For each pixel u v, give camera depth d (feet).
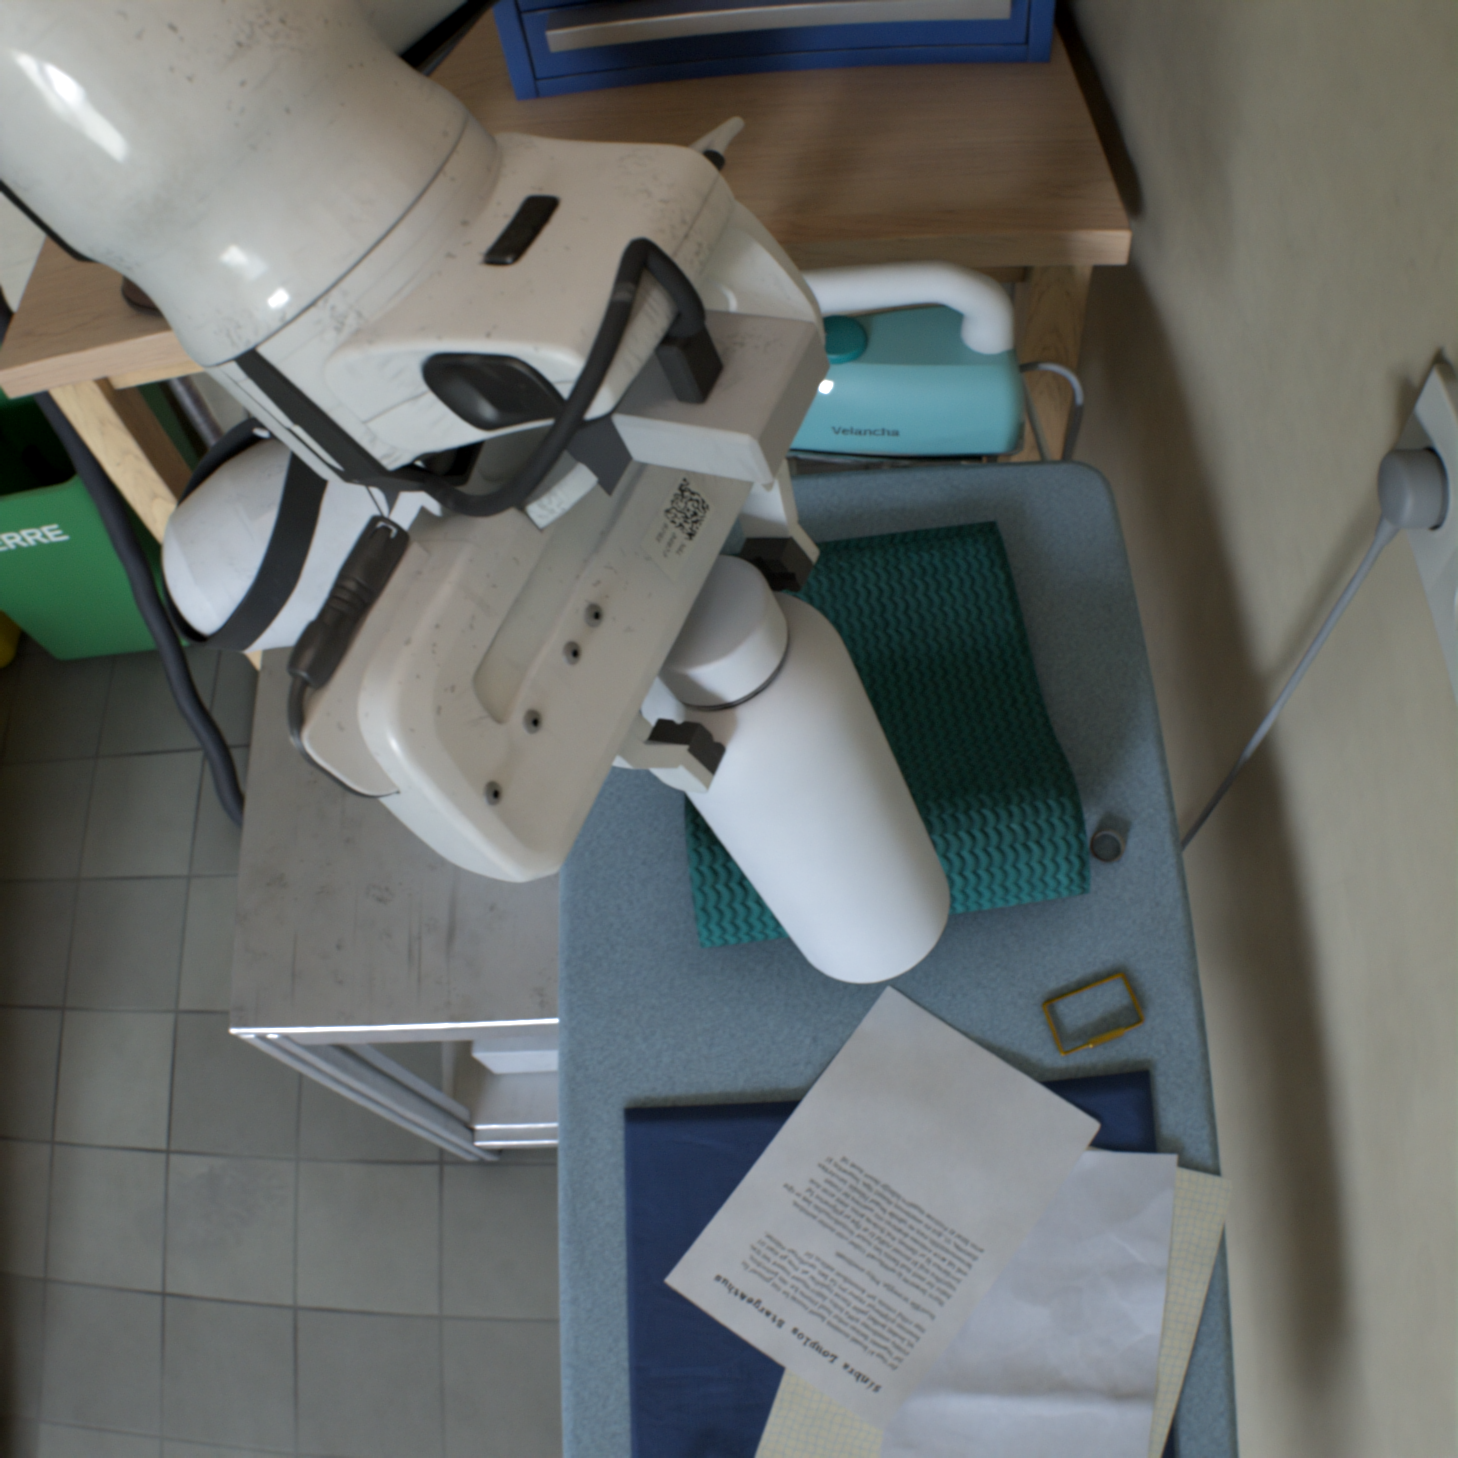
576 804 1.140
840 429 2.973
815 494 2.959
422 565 1.053
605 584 1.141
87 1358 4.953
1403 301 1.897
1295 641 2.656
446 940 3.205
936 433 2.942
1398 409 1.989
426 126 0.859
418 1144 5.287
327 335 0.875
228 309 0.857
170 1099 5.456
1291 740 2.727
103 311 3.541
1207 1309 2.136
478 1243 5.086
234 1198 5.238
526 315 0.821
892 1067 2.400
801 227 3.332
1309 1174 2.609
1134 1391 2.074
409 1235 5.121
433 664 1.016
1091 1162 2.273
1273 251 2.469
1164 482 3.619
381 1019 3.134
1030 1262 2.208
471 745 1.051
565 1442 2.166
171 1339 4.977
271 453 2.282
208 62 0.726
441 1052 5.450
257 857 3.352
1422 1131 2.020
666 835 2.650
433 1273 5.044
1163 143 3.108
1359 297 2.075
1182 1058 2.346
